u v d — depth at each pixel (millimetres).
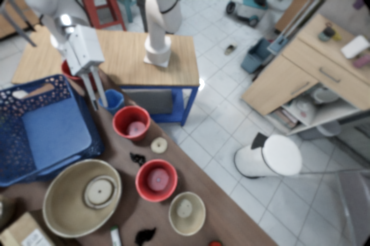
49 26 553
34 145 443
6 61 1338
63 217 338
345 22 943
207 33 1914
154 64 758
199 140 1309
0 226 328
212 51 1791
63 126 477
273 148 900
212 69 1672
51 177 414
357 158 1475
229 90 1586
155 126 530
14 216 377
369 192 876
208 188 473
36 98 456
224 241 422
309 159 1396
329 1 934
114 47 765
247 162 1080
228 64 1742
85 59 362
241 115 1481
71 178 375
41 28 744
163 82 722
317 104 1294
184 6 2075
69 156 350
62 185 356
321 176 1344
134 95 1111
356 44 782
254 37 2028
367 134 1348
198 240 414
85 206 394
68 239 357
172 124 1332
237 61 1786
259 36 2054
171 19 484
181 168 485
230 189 1182
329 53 824
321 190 1291
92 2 1254
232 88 1604
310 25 914
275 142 919
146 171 425
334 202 1266
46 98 473
